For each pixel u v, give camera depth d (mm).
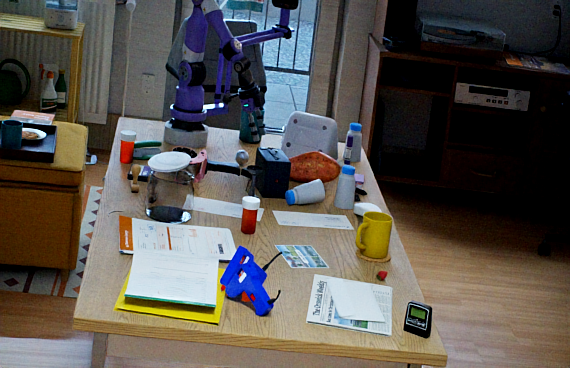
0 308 4592
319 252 3321
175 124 4044
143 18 6405
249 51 5478
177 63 5501
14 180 4729
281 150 3766
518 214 6494
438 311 5138
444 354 2829
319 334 2836
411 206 6373
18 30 5893
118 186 3592
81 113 6382
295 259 3246
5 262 4802
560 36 6434
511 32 6557
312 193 3641
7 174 4707
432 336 2912
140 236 3224
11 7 6219
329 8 6594
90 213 5626
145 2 6384
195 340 2776
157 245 3182
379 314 2961
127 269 3033
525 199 6757
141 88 6466
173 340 2827
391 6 6168
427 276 5489
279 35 4246
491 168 6260
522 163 6264
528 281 5604
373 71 6244
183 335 2771
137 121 4240
